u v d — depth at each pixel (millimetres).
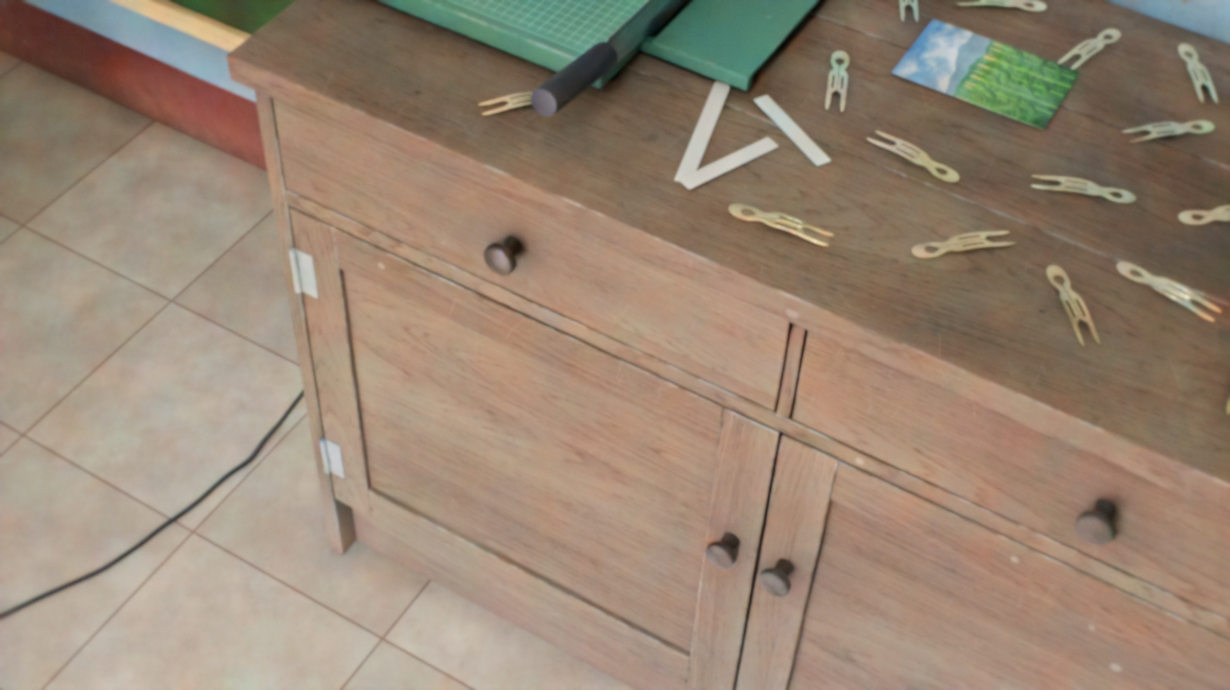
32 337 2220
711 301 1310
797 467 1392
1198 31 1504
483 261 1439
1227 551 1184
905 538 1388
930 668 1494
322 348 1687
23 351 2201
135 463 2075
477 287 1469
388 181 1436
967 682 1478
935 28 1482
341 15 1463
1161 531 1207
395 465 1782
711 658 1677
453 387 1614
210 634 1902
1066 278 1258
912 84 1426
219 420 2130
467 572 1905
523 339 1484
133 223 2387
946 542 1351
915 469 1311
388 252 1512
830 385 1300
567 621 1791
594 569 1700
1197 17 1495
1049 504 1254
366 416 1745
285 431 2122
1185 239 1298
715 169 1329
